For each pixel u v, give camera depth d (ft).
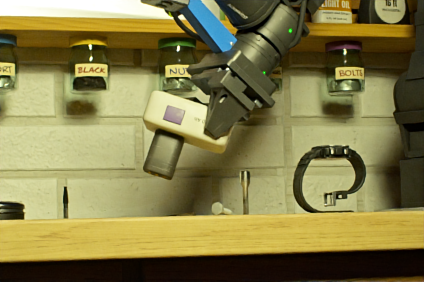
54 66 5.308
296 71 5.618
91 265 3.534
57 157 5.259
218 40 3.921
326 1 5.307
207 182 5.434
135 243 3.390
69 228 3.343
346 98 5.657
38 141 5.243
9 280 3.465
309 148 5.584
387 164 5.686
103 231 3.368
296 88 5.592
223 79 3.693
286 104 5.589
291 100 5.584
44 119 5.274
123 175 5.347
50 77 5.283
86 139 5.301
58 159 5.259
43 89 5.270
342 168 5.636
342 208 5.600
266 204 5.501
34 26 4.837
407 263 3.809
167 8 3.939
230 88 3.704
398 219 3.616
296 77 5.598
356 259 3.763
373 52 5.692
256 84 3.817
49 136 5.258
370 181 5.651
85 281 3.525
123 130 5.350
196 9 3.893
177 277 3.601
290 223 3.521
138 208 5.337
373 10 5.373
